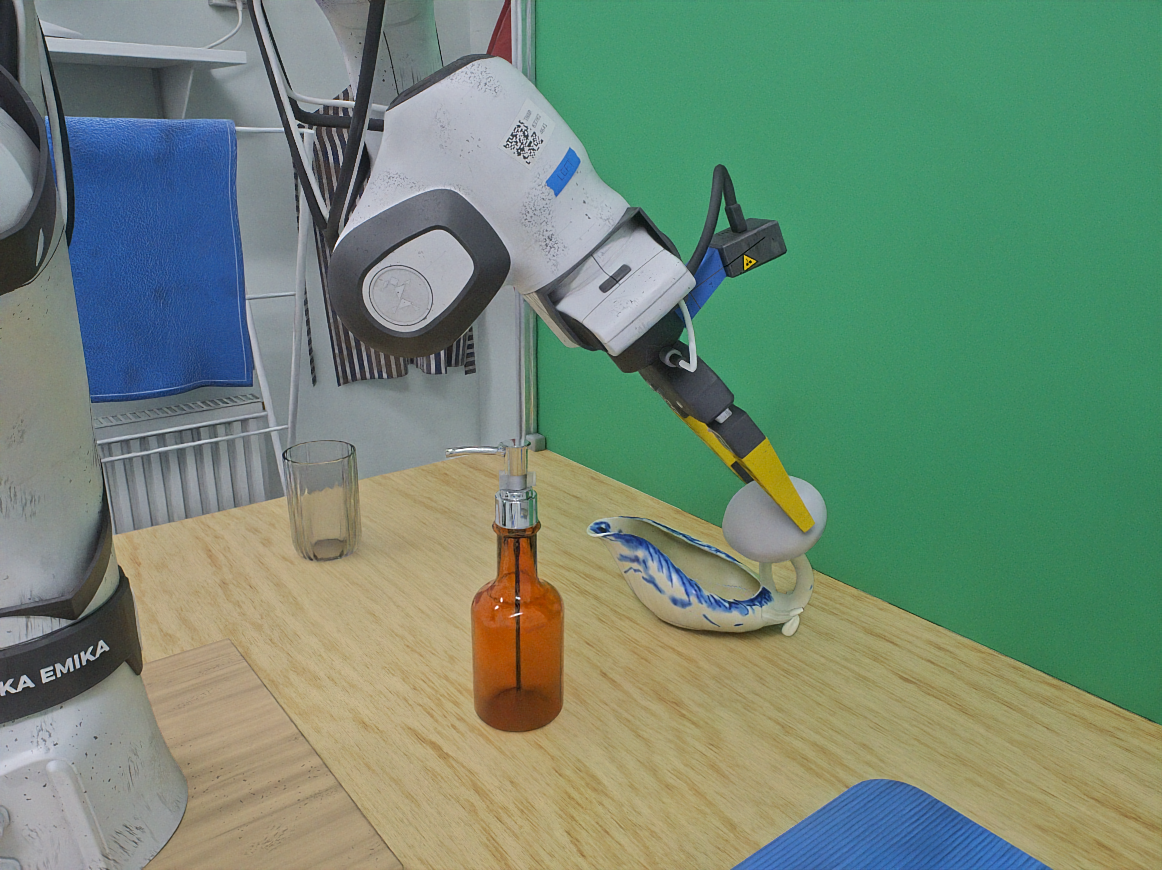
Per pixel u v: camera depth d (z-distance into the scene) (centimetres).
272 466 200.9
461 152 49.7
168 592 77.4
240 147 179.5
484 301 53.3
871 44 68.8
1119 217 57.5
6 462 38.0
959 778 55.9
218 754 55.0
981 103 63.0
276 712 59.2
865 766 56.9
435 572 81.6
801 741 59.2
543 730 59.9
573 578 80.9
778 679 66.0
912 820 51.8
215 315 119.7
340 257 52.1
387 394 214.7
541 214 51.4
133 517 176.3
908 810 52.5
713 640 71.1
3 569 39.5
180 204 113.6
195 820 49.7
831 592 79.0
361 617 73.8
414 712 61.6
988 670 67.5
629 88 90.6
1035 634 67.2
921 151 67.2
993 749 58.6
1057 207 60.3
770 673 66.7
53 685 41.7
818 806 53.4
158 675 63.0
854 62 70.2
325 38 184.7
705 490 92.8
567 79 97.9
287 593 77.5
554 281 52.6
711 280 57.9
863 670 67.3
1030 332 63.3
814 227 76.1
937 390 69.8
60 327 37.4
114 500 173.3
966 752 58.3
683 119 85.6
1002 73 61.5
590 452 107.4
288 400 199.3
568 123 99.2
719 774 56.0
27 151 33.3
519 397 114.0
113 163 107.1
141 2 162.5
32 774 41.3
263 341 192.4
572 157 51.6
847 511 78.9
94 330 110.5
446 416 227.0
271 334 193.1
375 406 213.5
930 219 67.7
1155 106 54.8
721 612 68.2
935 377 69.8
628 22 89.0
